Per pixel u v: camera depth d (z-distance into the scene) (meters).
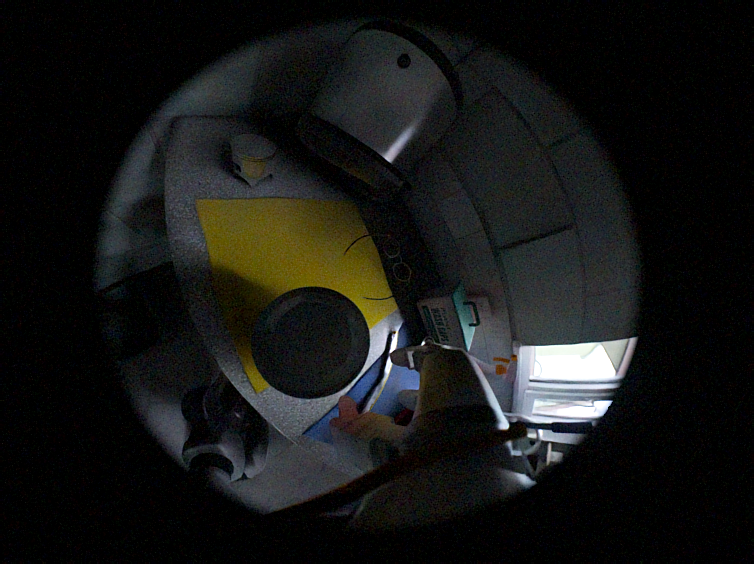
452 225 0.402
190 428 0.285
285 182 0.212
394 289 0.322
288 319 0.074
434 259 0.496
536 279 0.280
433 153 0.335
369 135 0.153
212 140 0.127
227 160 0.147
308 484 0.472
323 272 0.223
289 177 0.219
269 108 0.177
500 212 0.295
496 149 0.228
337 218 0.268
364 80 0.095
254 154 0.125
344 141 0.154
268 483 0.346
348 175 0.328
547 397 0.332
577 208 0.153
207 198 0.127
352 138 0.153
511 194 0.256
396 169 0.212
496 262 0.353
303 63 0.110
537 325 0.302
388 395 0.233
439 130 0.167
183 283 0.100
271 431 0.561
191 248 0.111
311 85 0.164
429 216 0.442
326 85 0.110
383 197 0.322
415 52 0.060
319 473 0.564
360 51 0.067
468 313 0.321
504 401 0.439
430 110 0.126
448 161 0.325
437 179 0.368
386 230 0.362
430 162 0.355
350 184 0.301
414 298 0.364
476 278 0.410
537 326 0.302
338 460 0.133
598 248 0.137
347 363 0.072
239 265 0.147
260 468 0.148
